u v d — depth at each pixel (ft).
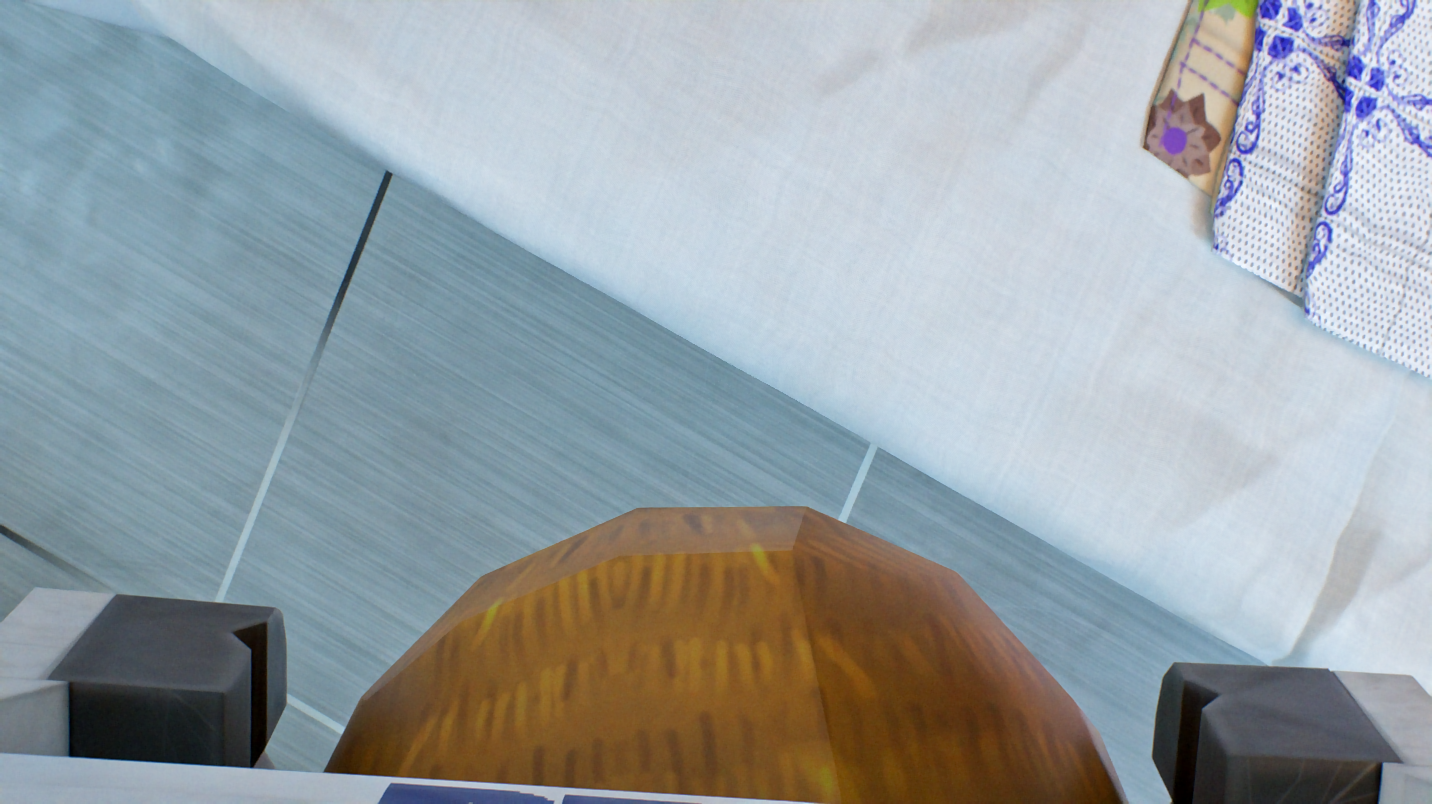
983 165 1.559
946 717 0.375
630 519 0.422
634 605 0.386
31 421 4.687
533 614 0.394
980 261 1.560
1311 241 1.508
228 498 4.661
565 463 4.595
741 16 1.567
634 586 0.390
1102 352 1.555
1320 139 1.517
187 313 4.643
